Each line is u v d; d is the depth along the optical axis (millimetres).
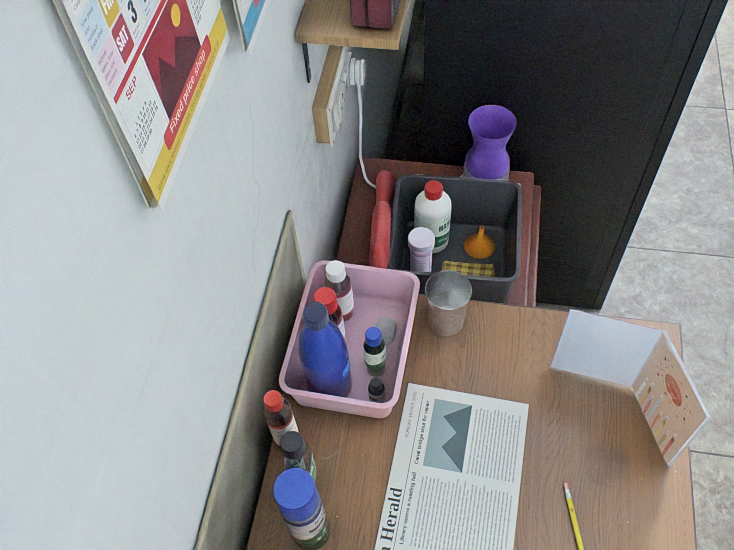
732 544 1753
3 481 498
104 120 578
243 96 906
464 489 1105
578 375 1200
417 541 1067
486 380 1202
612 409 1166
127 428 681
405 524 1080
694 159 2401
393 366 1219
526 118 1557
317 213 1418
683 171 2376
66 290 550
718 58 2651
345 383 1151
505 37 1399
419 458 1133
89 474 618
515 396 1185
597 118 1527
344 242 1562
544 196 1749
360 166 1675
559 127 1564
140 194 655
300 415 1183
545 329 1249
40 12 481
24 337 503
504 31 1388
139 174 625
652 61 1391
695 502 1810
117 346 643
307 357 1069
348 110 1626
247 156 948
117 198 613
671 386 1046
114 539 680
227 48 832
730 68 2621
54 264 530
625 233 1811
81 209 559
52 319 536
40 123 495
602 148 1594
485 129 1497
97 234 587
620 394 1180
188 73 689
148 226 679
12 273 482
